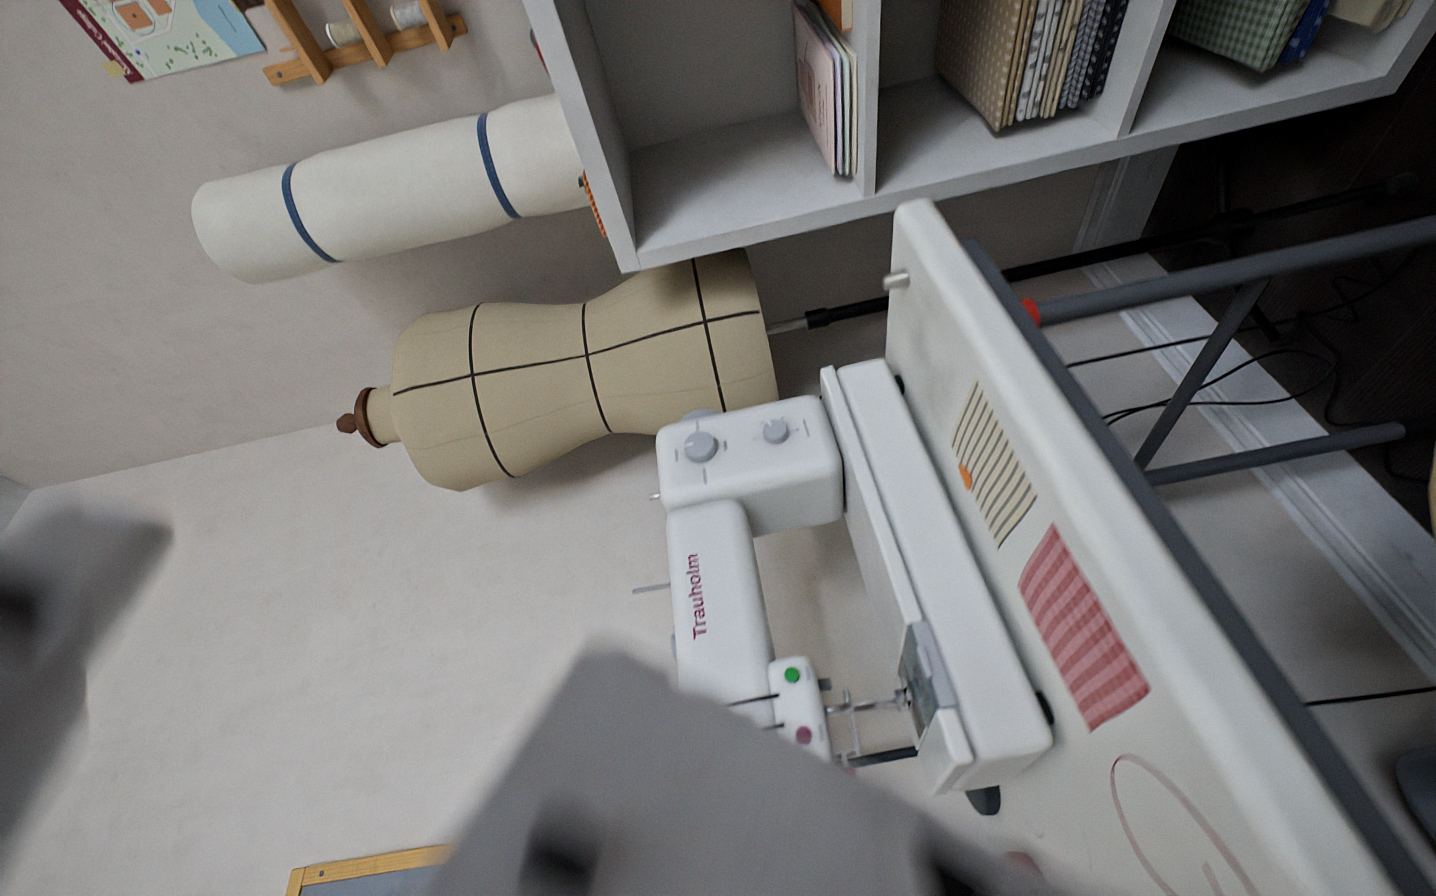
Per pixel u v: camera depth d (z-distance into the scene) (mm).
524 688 991
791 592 1006
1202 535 938
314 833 915
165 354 1276
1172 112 811
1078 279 1316
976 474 504
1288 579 878
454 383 993
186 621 1204
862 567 687
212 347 1277
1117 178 1204
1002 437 436
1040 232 1297
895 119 935
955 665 473
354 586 1179
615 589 1070
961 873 58
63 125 930
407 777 940
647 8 881
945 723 450
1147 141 806
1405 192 798
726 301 962
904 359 648
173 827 960
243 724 1046
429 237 933
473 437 998
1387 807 710
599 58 902
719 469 659
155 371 1307
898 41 954
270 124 963
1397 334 853
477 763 933
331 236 898
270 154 997
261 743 1018
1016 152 822
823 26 787
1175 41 920
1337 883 242
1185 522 955
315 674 1078
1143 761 341
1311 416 1009
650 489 1188
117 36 853
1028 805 554
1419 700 765
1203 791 292
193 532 1351
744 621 566
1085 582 361
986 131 867
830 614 972
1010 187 1205
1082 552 359
